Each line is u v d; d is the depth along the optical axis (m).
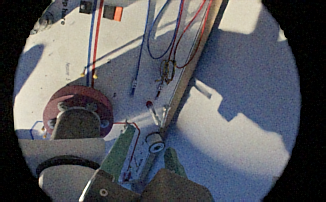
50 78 0.262
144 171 0.640
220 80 0.329
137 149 0.513
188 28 0.308
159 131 0.496
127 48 0.288
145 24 0.269
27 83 0.246
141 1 0.243
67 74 0.272
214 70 0.348
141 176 0.662
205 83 0.376
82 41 0.248
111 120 0.329
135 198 0.059
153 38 0.295
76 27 0.230
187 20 0.295
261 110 0.233
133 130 0.155
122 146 0.111
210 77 0.360
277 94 0.207
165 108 0.414
